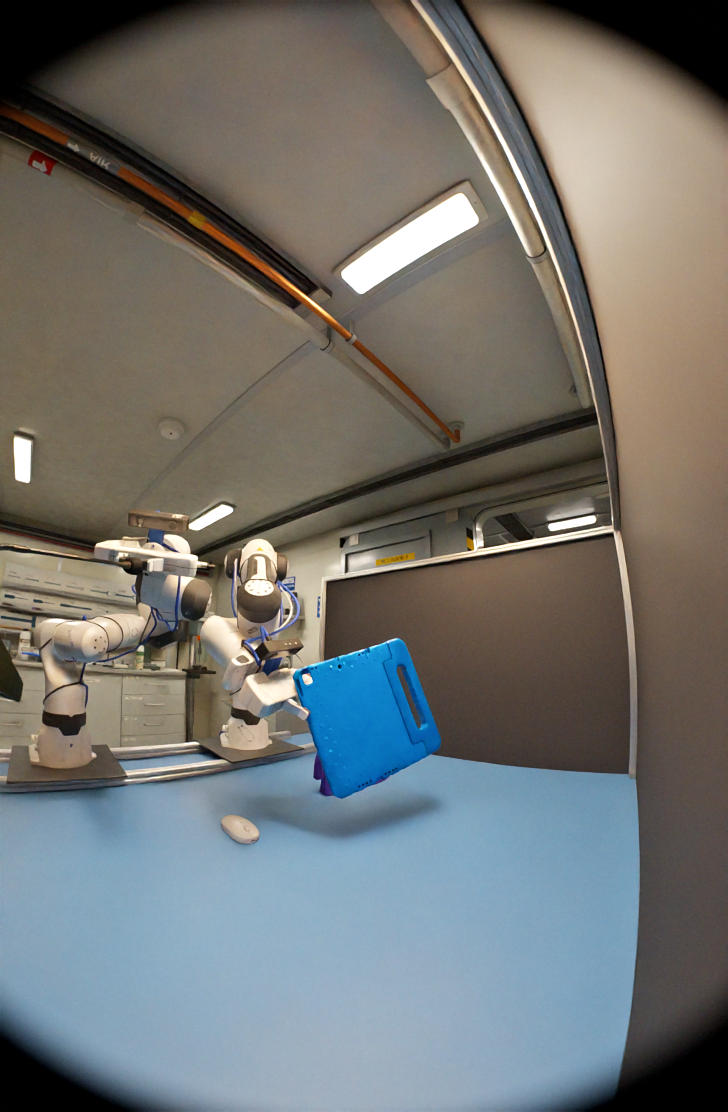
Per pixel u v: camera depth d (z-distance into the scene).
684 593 0.193
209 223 0.512
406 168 0.466
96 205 0.454
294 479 1.899
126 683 2.394
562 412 1.221
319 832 0.605
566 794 0.703
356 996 0.218
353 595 1.583
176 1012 0.166
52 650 0.701
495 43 0.067
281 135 0.395
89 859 0.375
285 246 0.651
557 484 1.612
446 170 0.462
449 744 1.136
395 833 0.605
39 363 0.875
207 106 0.318
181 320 0.840
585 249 0.177
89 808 0.533
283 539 2.964
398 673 1.343
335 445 1.567
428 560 1.337
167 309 0.793
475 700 1.115
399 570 1.442
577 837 0.500
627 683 0.813
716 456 0.098
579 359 0.836
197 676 3.232
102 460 1.582
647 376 0.166
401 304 0.828
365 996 0.218
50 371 0.925
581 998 0.172
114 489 1.930
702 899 0.090
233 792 0.770
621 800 0.606
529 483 1.698
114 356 0.930
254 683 0.603
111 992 0.165
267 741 1.138
